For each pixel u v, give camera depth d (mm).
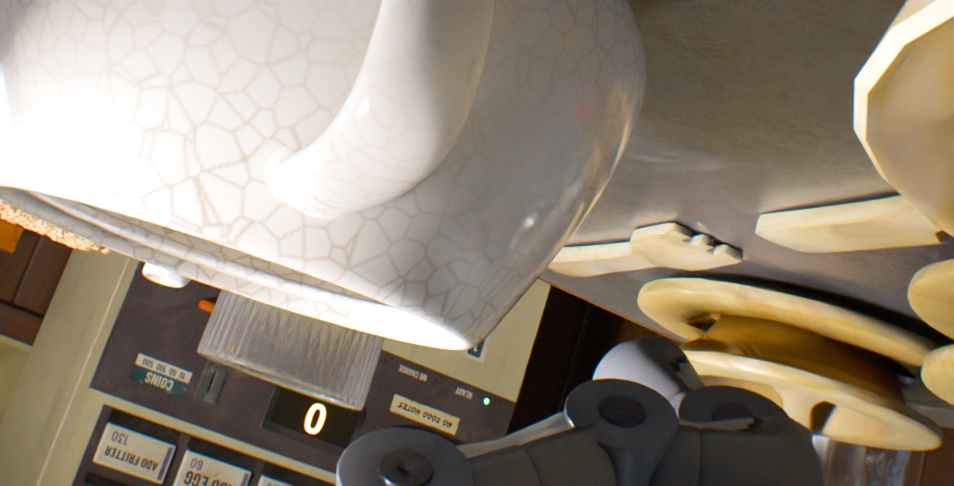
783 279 456
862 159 318
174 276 319
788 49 271
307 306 277
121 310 1672
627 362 209
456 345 242
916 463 1739
